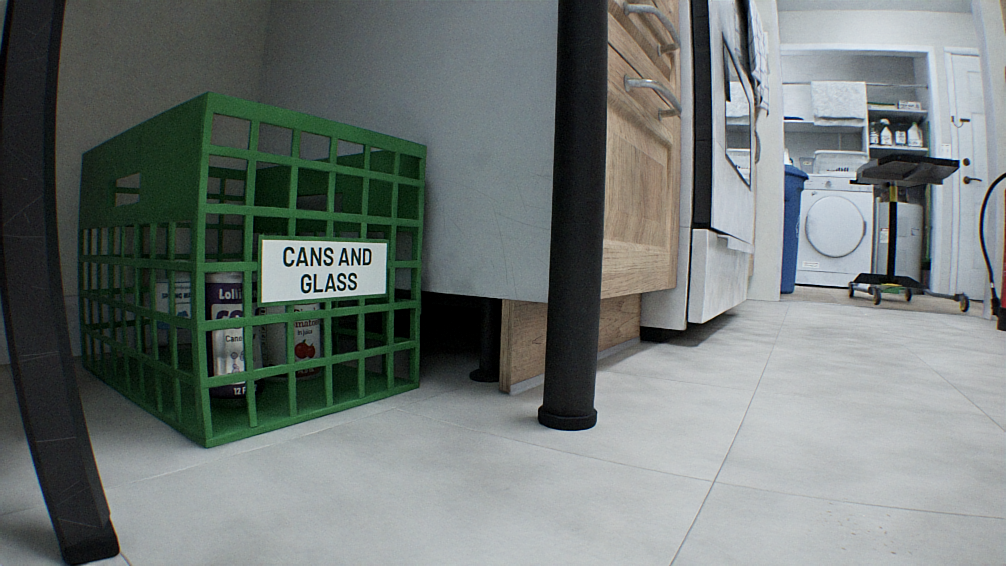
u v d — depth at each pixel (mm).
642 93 698
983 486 290
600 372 706
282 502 291
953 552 217
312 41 732
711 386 636
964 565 202
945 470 329
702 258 906
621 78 624
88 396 426
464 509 307
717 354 861
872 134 4029
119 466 295
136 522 233
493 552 259
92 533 191
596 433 458
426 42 613
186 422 382
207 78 726
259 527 257
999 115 1584
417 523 285
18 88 163
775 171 2153
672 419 501
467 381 630
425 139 619
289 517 274
